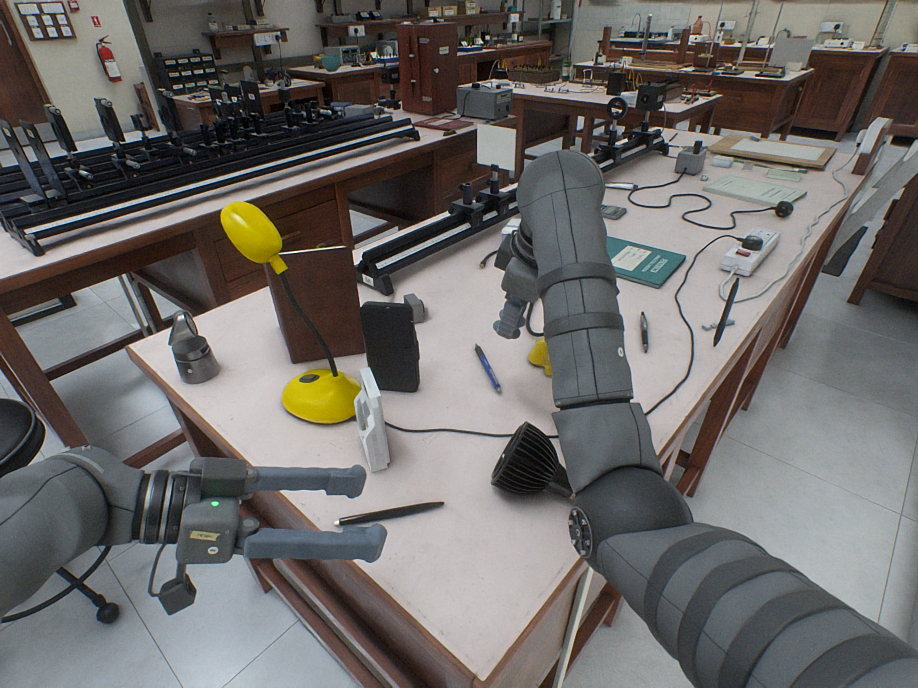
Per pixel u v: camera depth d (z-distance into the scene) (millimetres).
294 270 815
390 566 589
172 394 856
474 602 552
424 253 1184
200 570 1528
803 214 1452
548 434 758
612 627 1366
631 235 1350
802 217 1434
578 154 492
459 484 686
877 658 226
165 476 431
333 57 4459
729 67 4545
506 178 2808
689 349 925
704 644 282
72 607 1441
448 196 2479
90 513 386
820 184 1666
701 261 1217
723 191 1590
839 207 1492
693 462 1634
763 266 1189
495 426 775
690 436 1940
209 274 1663
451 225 1252
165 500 418
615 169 1838
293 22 4749
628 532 386
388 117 2270
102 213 1425
